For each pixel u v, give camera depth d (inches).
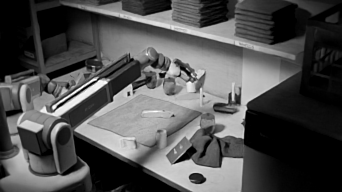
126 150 77.93
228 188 67.69
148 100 94.41
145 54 70.45
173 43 98.35
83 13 116.32
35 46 103.47
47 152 55.69
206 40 91.61
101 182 122.83
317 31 49.60
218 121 85.93
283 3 70.61
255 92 88.20
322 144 47.97
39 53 103.95
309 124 48.43
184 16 79.59
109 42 113.55
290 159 51.76
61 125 53.95
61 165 55.61
